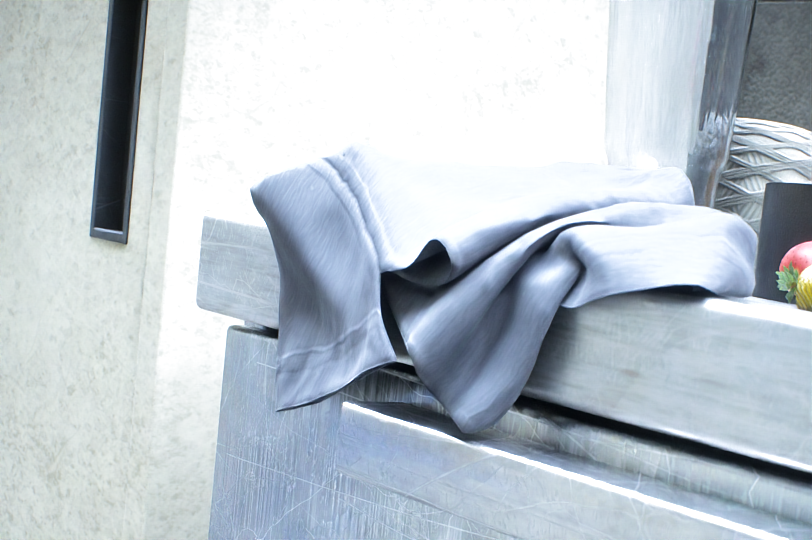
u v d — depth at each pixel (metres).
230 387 0.636
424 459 0.494
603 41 0.980
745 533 0.397
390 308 0.523
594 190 0.510
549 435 0.495
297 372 0.570
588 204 0.503
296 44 0.773
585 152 0.982
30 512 0.839
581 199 0.502
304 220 0.569
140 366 0.745
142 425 0.742
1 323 0.870
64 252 0.814
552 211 0.494
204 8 0.724
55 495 0.817
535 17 0.922
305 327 0.573
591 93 0.978
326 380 0.550
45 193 0.832
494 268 0.480
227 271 0.622
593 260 0.456
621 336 0.460
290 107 0.776
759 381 0.421
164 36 0.740
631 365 0.457
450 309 0.481
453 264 0.479
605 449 0.476
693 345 0.439
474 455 0.476
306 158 0.790
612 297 0.463
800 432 0.411
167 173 0.729
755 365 0.422
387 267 0.519
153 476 0.741
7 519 0.860
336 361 0.549
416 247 0.517
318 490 0.588
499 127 0.910
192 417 0.755
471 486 0.477
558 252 0.479
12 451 0.857
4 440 0.865
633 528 0.426
